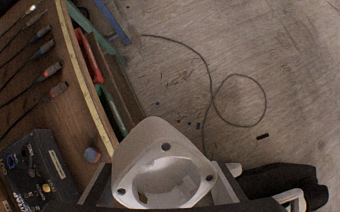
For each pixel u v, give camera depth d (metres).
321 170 1.096
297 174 0.962
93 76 0.781
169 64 1.281
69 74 0.419
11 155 0.341
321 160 1.106
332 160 1.094
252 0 1.292
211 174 0.116
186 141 0.116
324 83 1.170
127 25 1.344
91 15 1.162
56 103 0.413
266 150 1.161
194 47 1.281
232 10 1.293
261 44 1.246
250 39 1.256
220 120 1.211
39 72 0.429
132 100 1.067
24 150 0.346
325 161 1.101
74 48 0.426
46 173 0.328
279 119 1.176
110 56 1.110
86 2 1.182
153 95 1.265
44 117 0.412
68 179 0.373
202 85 1.247
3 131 0.421
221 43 1.269
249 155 1.168
